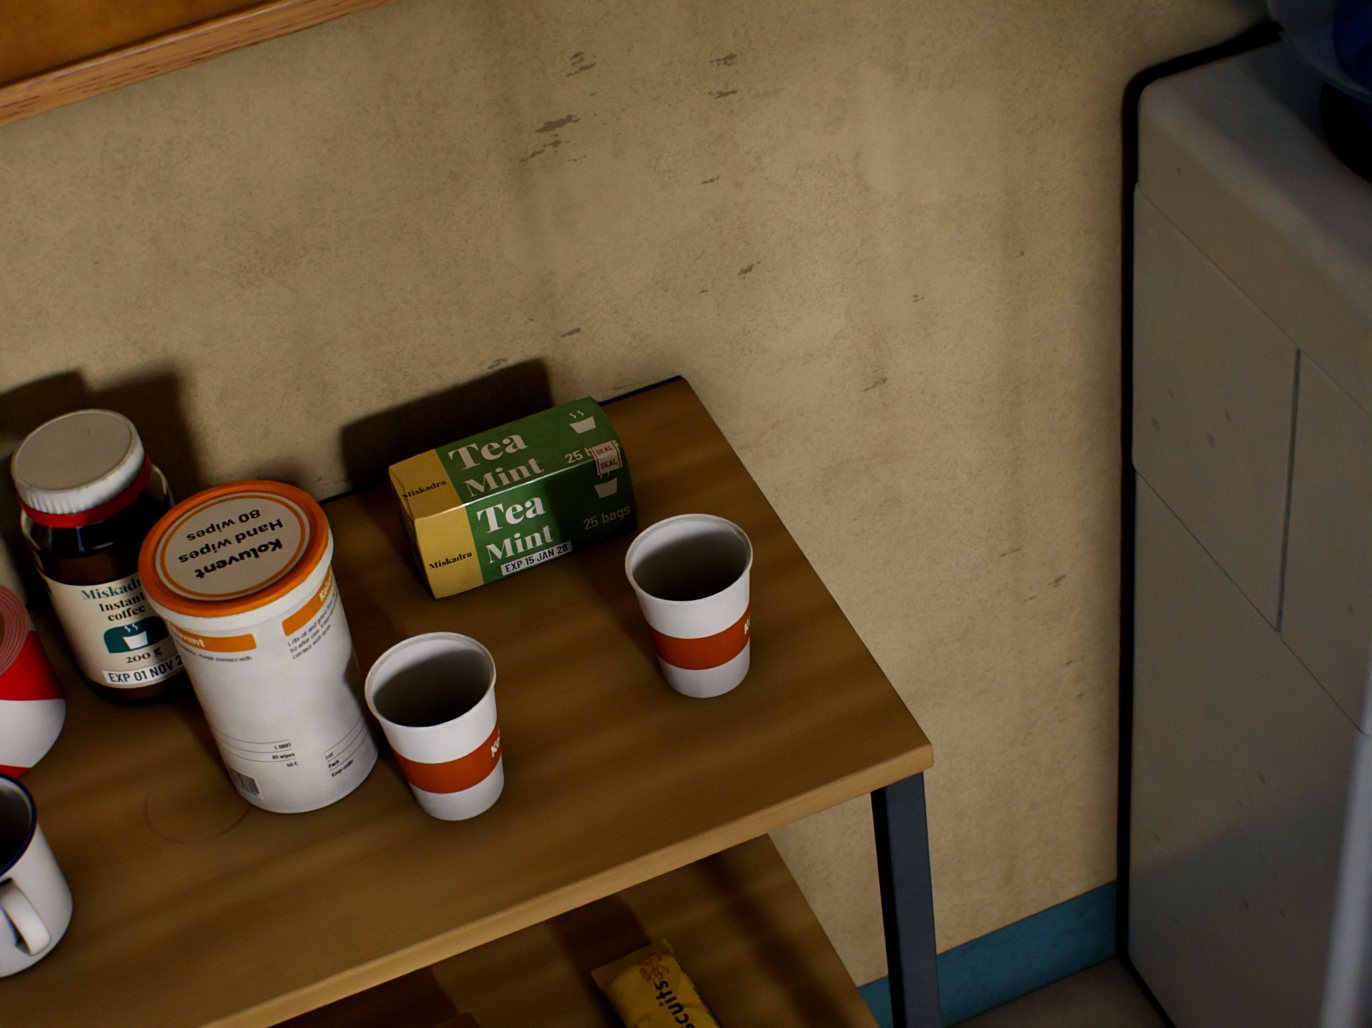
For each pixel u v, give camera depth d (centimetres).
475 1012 174.2
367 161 137.8
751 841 183.3
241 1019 121.9
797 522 169.7
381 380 147.9
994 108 153.3
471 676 129.4
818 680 134.5
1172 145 151.7
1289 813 170.6
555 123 141.2
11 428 139.4
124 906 128.1
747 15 141.7
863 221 155.0
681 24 140.3
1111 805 206.1
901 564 176.6
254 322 141.6
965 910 207.3
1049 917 212.9
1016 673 189.7
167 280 137.4
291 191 137.0
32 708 135.5
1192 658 178.3
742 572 133.0
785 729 132.0
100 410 133.5
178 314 139.2
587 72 139.8
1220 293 152.6
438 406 150.9
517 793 130.9
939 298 161.7
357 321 144.4
